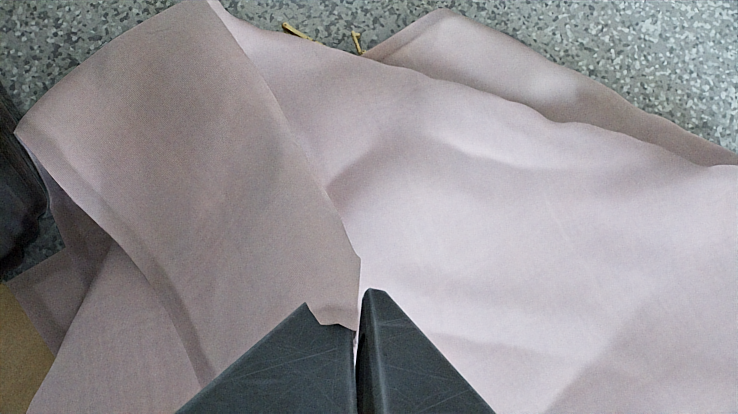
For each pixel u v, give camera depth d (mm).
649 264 177
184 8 157
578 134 178
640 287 178
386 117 169
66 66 184
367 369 98
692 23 204
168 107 147
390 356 97
